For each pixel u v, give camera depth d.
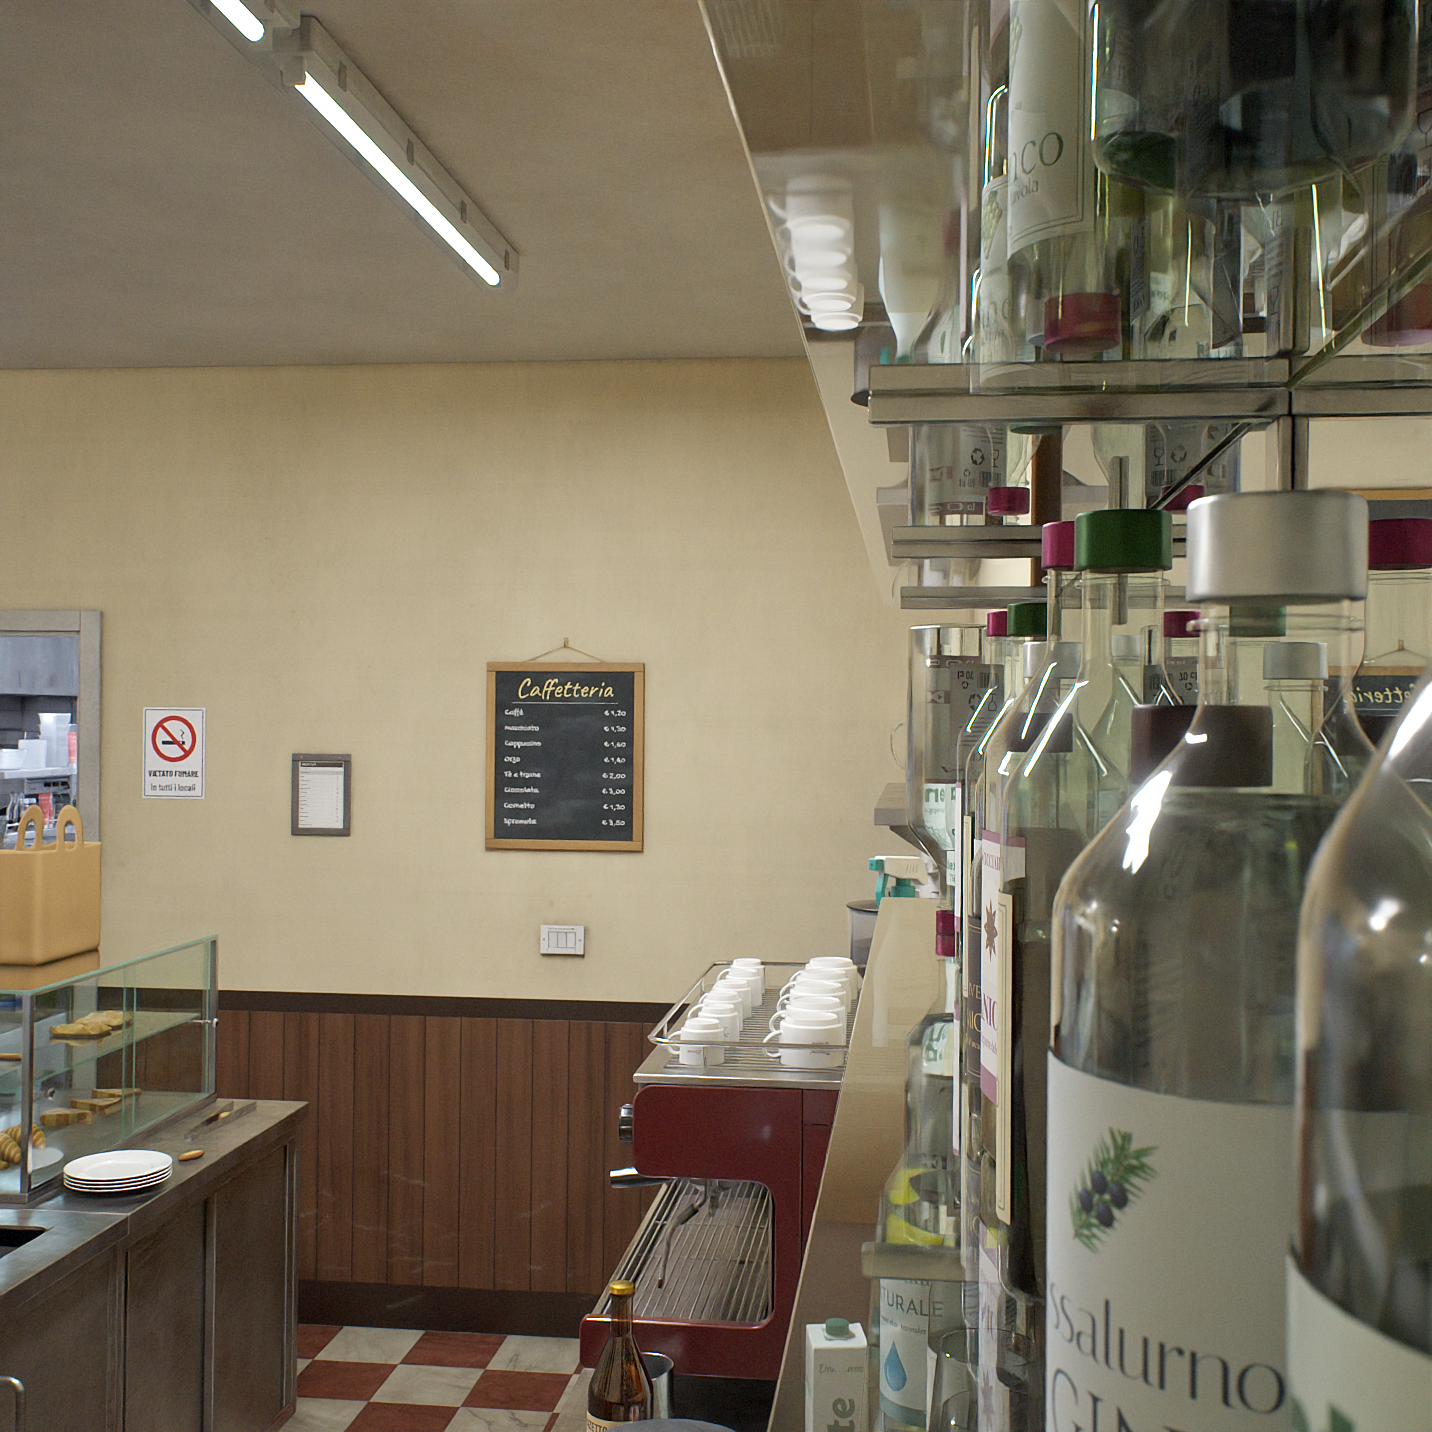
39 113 2.888
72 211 3.447
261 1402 3.745
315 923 4.918
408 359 4.830
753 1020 2.506
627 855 4.801
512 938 4.843
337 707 4.912
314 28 2.469
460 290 4.043
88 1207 3.098
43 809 7.538
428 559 4.879
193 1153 3.432
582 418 4.823
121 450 4.999
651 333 4.473
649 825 4.793
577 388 4.825
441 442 4.875
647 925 4.793
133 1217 3.075
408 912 4.883
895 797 3.771
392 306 4.208
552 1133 4.827
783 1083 2.107
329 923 4.913
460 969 4.862
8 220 3.516
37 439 5.032
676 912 4.783
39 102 2.837
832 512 4.731
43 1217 3.036
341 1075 4.907
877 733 4.713
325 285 4.010
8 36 2.564
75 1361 2.917
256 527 4.945
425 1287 4.872
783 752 4.746
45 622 5.010
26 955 3.421
